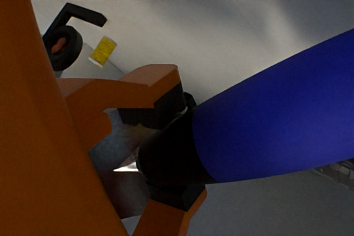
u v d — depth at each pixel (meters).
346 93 0.055
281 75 0.068
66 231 0.052
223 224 0.544
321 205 0.450
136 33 0.336
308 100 0.061
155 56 0.385
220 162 0.077
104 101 0.067
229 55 0.249
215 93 0.389
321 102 0.059
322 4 0.122
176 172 0.088
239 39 0.211
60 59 0.325
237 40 0.215
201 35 0.243
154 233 0.106
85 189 0.056
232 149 0.074
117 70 0.642
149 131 0.153
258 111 0.069
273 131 0.066
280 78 0.067
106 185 0.163
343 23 0.124
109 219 0.062
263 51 0.207
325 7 0.123
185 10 0.216
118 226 0.065
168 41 0.303
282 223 0.478
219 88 0.358
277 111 0.065
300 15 0.142
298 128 0.063
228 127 0.074
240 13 0.177
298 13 0.142
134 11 0.273
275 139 0.067
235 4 0.171
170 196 0.106
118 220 0.066
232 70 0.278
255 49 0.211
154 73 0.091
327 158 0.065
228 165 0.077
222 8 0.184
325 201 0.449
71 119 0.053
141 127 0.154
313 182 0.477
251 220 0.515
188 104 0.498
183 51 0.306
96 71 0.607
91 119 0.064
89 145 0.065
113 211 0.064
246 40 0.207
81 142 0.055
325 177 0.465
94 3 0.310
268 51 0.202
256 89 0.071
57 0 0.376
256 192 0.535
